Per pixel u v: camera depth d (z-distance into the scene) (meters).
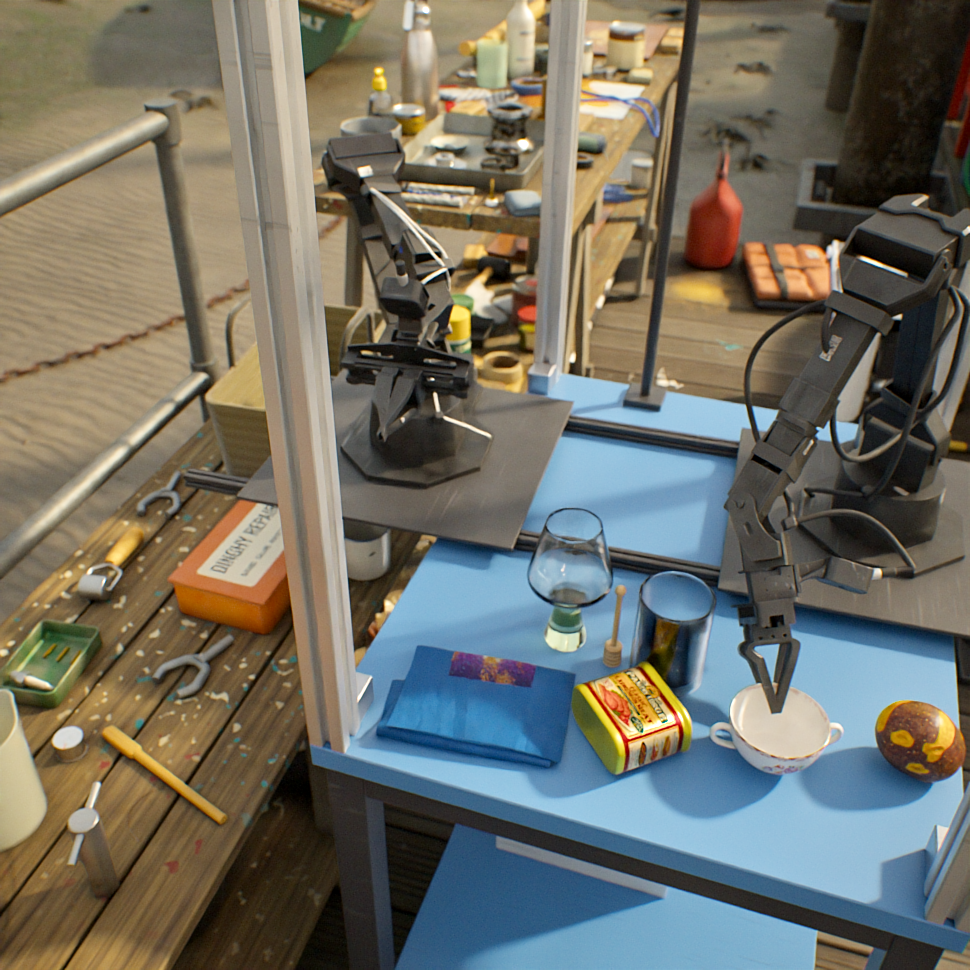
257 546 1.490
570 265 2.286
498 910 1.407
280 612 1.452
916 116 4.358
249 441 1.660
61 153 1.479
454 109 2.544
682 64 1.311
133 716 1.309
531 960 1.348
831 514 1.057
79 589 1.470
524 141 2.347
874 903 0.896
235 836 1.165
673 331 3.401
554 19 1.339
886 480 1.110
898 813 0.975
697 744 1.040
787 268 3.682
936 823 0.966
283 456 0.821
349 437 1.442
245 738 1.282
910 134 4.400
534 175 2.236
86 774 1.233
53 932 1.065
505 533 1.280
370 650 1.144
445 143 2.361
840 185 4.687
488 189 2.148
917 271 0.993
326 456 0.839
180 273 1.846
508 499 1.340
